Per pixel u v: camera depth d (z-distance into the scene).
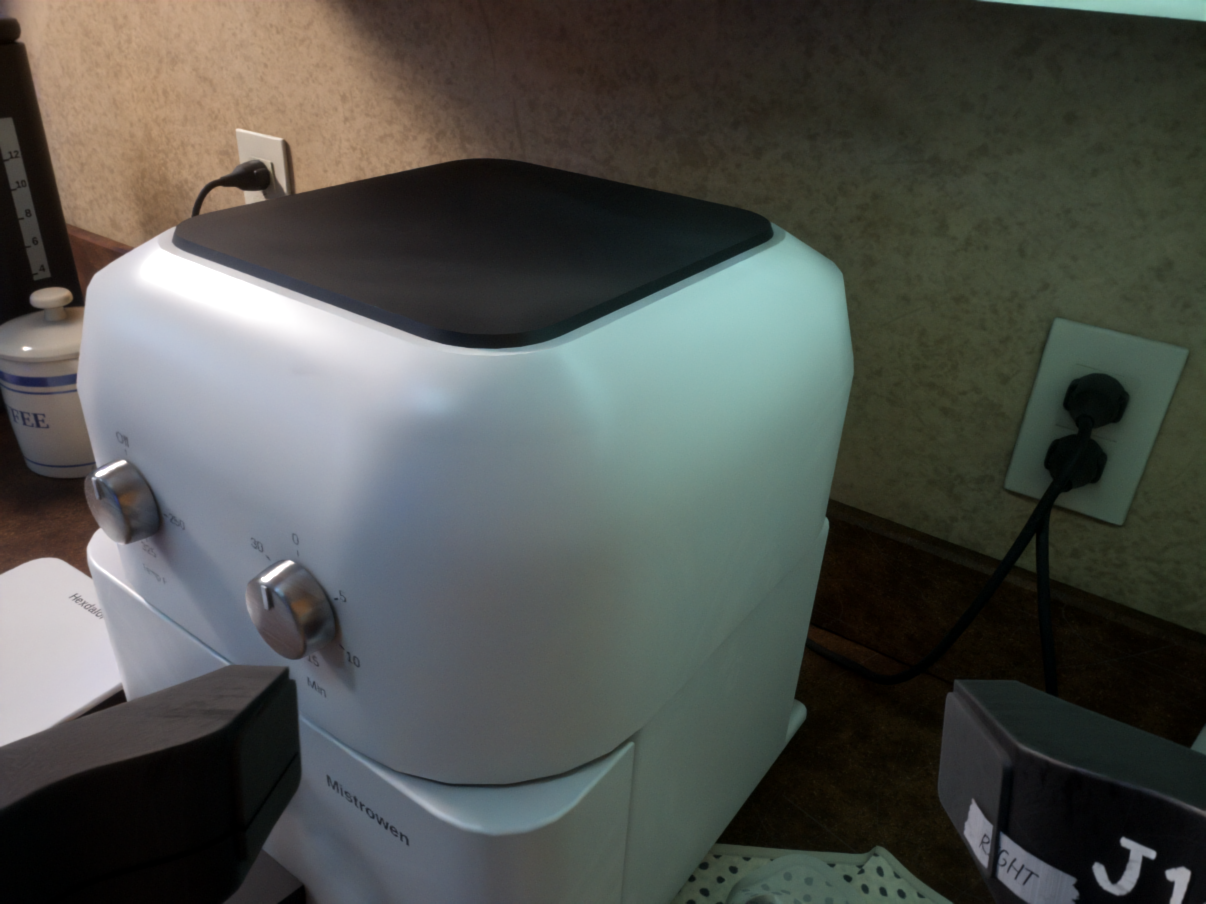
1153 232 0.477
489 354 0.278
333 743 0.330
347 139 0.796
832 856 0.505
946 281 0.549
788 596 0.446
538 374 0.277
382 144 0.774
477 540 0.267
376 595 0.278
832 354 0.392
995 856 0.105
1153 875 0.091
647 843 0.393
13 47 0.801
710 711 0.405
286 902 0.397
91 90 0.998
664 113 0.613
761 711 0.475
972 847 0.110
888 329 0.581
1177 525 0.525
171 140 0.947
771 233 0.403
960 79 0.502
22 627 0.610
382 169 0.786
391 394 0.273
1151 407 0.505
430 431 0.264
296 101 0.815
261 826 0.112
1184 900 0.089
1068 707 0.112
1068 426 0.535
